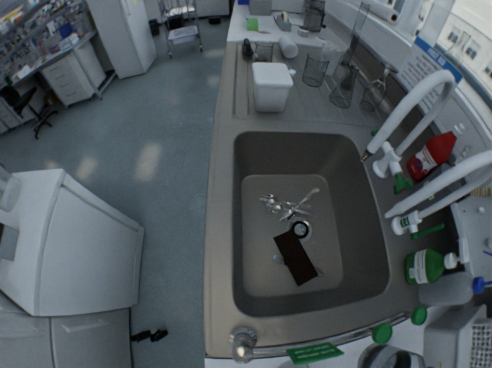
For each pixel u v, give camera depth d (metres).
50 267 0.393
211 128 1.700
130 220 1.037
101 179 1.416
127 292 0.873
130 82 2.166
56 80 1.490
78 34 1.376
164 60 2.438
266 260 0.547
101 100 2.001
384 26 0.510
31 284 0.290
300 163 0.634
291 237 0.575
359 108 0.582
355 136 0.506
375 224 0.401
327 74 0.685
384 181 0.434
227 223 0.377
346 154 0.543
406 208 0.208
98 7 1.186
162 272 1.098
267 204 0.626
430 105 0.397
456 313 0.205
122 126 1.730
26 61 1.387
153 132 1.678
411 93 0.176
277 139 0.531
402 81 0.501
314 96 0.597
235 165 0.499
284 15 0.874
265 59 0.718
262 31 0.907
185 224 1.269
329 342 0.205
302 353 0.184
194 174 1.463
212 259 0.342
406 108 0.188
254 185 0.669
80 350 0.405
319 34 0.957
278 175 0.689
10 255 0.294
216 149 0.465
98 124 1.764
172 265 1.127
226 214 0.387
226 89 0.588
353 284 0.439
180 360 0.811
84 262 0.588
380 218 0.386
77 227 0.582
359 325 0.272
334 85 0.645
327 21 1.065
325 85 0.639
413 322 0.180
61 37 1.262
